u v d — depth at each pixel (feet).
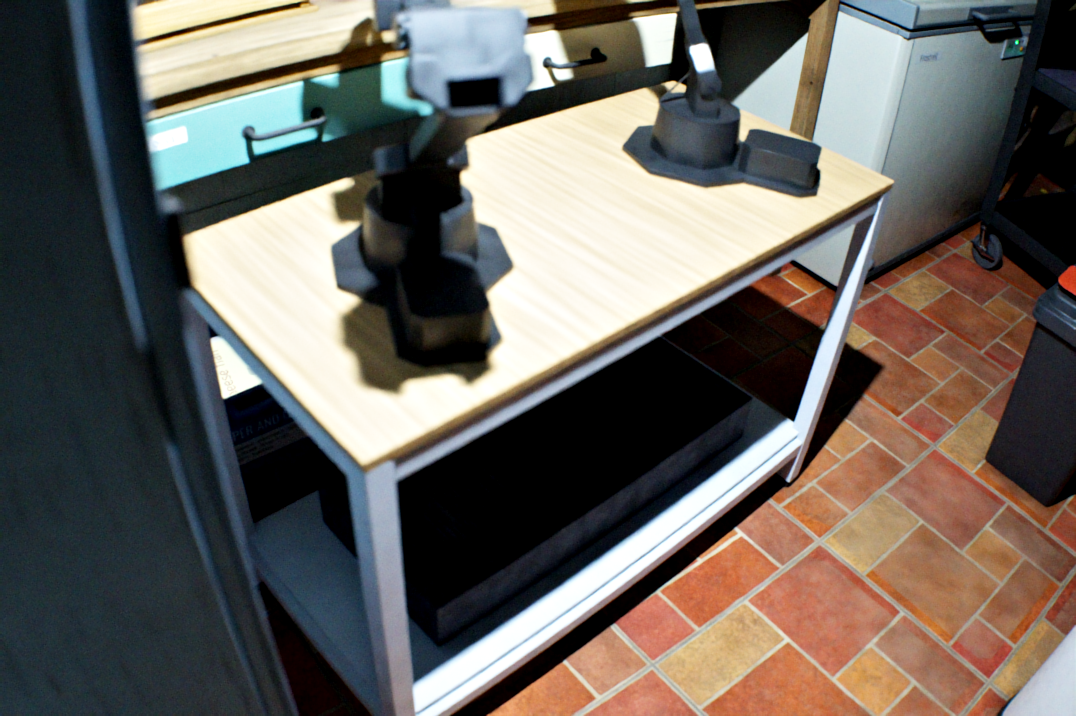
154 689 1.907
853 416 6.212
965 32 6.399
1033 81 6.830
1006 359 6.889
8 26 0.987
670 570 5.051
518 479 4.463
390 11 2.667
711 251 3.526
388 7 2.659
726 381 5.165
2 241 1.153
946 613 4.787
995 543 5.233
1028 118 9.771
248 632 2.036
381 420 2.644
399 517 4.217
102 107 1.166
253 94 3.777
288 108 3.927
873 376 6.601
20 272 1.199
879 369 6.677
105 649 1.734
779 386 6.447
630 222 3.672
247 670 2.095
